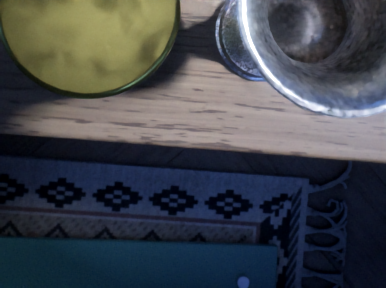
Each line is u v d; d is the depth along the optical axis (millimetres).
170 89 306
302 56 256
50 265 901
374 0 208
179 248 921
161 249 918
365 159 313
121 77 255
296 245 951
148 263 915
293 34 258
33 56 252
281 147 309
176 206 939
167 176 942
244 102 309
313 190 961
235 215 946
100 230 925
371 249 968
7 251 897
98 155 941
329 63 214
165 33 258
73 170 930
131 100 304
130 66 256
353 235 967
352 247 966
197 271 920
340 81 190
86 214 925
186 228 937
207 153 957
